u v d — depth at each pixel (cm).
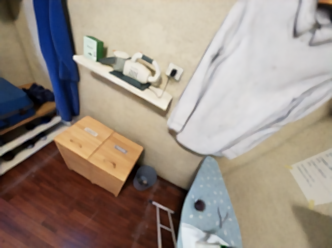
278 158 64.6
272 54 34.2
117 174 74.8
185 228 46.2
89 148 79.1
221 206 60.4
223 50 38.0
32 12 68.4
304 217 41.5
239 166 90.0
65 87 89.0
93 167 80.6
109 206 103.7
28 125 97.9
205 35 50.1
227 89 43.0
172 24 51.5
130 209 108.8
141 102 84.0
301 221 41.7
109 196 109.7
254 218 59.2
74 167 102.4
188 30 51.0
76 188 102.7
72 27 66.6
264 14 29.2
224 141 57.7
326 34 26.0
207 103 48.6
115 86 83.0
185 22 49.6
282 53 32.5
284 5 26.3
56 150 118.0
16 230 68.9
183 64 60.5
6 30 75.7
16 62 90.9
